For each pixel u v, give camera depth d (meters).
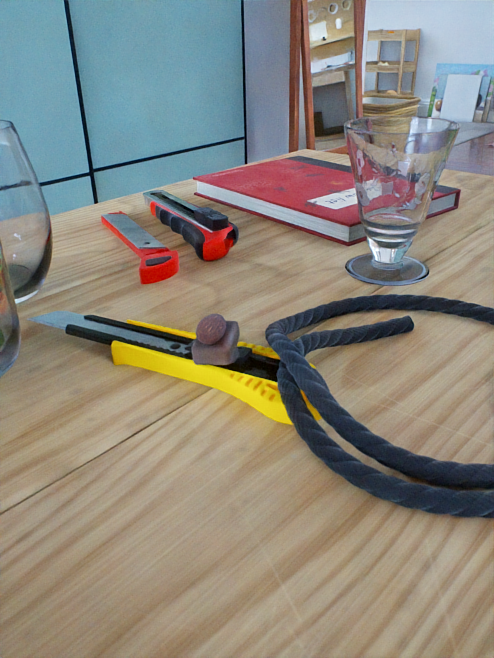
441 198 0.509
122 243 0.465
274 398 0.250
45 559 0.192
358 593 0.177
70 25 1.955
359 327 0.309
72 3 1.971
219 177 0.578
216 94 2.566
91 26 2.046
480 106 5.404
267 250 0.443
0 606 0.176
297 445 0.240
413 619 0.169
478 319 0.330
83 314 0.353
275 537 0.197
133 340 0.303
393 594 0.177
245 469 0.228
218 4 2.424
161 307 0.359
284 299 0.365
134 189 2.397
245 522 0.204
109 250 0.451
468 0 5.236
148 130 2.359
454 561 0.187
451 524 0.201
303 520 0.204
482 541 0.194
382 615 0.171
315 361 0.298
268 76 2.803
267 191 0.526
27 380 0.288
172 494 0.217
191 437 0.246
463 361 0.295
